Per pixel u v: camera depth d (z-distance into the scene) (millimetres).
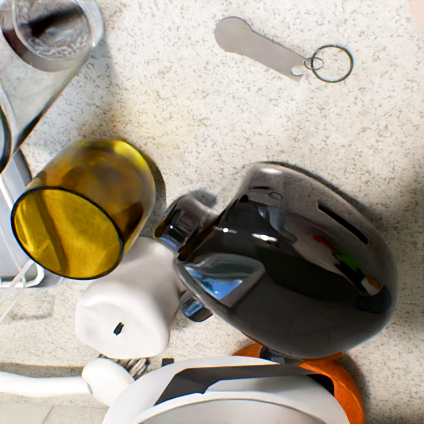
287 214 408
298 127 453
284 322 429
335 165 462
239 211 410
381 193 466
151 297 493
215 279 428
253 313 432
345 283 410
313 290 410
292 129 455
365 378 569
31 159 526
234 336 579
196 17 428
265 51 422
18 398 711
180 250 448
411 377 555
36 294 612
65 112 493
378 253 433
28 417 695
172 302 513
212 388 188
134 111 478
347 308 415
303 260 404
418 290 504
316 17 409
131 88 468
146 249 528
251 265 411
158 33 440
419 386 558
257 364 205
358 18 403
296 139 459
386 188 463
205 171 492
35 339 649
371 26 404
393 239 484
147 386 199
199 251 428
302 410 159
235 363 203
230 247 413
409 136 437
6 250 587
